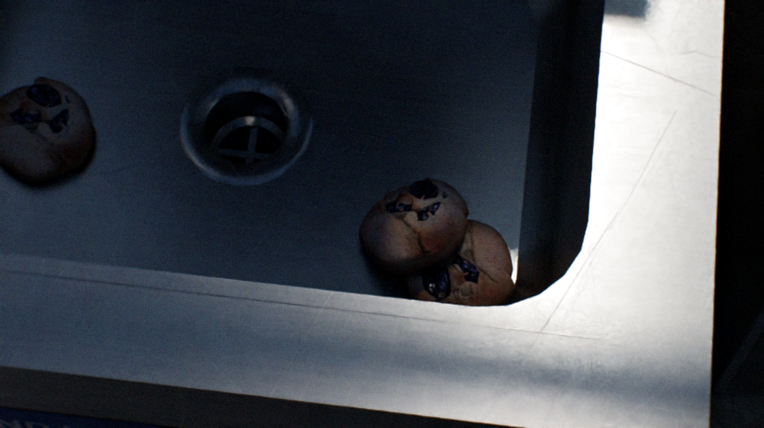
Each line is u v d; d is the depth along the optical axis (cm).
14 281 68.8
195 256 82.6
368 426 68.7
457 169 84.8
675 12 74.8
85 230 83.2
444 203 80.3
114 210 83.7
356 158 85.1
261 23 88.6
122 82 87.0
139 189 84.2
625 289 68.8
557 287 68.8
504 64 87.6
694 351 67.6
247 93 87.3
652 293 68.7
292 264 82.5
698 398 66.8
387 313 68.2
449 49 88.0
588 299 68.6
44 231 83.2
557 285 68.8
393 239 79.5
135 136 85.6
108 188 84.2
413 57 87.7
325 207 83.8
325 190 84.3
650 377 67.1
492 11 89.0
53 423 73.9
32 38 88.1
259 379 67.0
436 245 78.9
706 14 74.7
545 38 88.1
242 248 82.8
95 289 68.7
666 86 73.1
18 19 88.6
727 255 165.5
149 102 86.5
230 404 68.2
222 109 87.8
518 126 86.0
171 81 87.0
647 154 71.6
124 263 82.4
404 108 86.4
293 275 82.2
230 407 68.6
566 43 86.7
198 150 85.2
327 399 66.6
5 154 83.4
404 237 79.3
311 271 82.3
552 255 81.0
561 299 68.6
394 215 80.6
